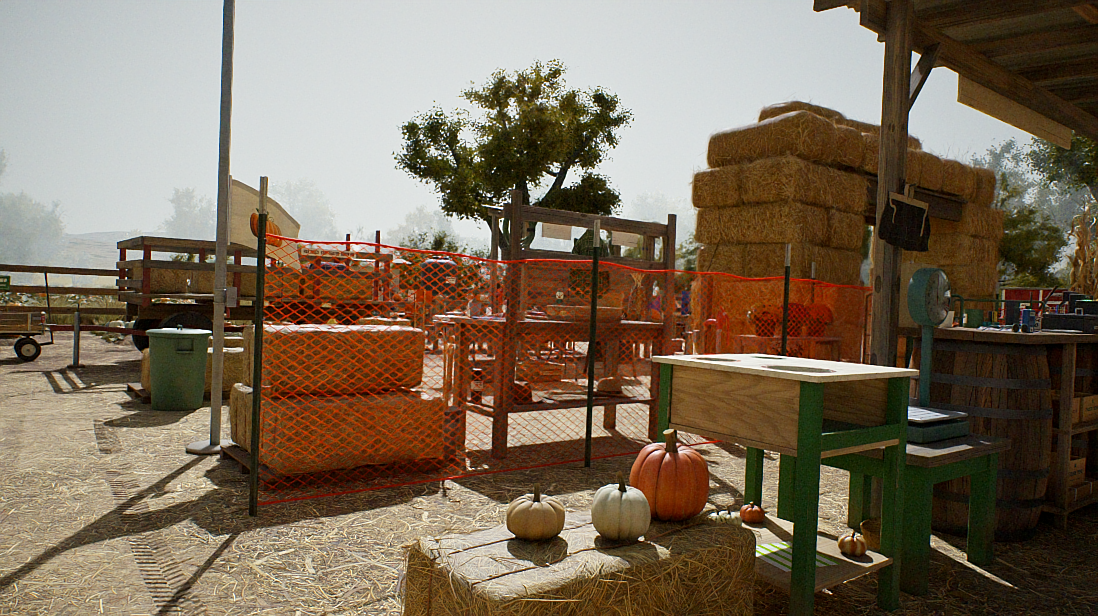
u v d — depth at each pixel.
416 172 41.912
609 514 1.895
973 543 2.905
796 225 7.282
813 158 7.505
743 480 4.128
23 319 8.992
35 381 6.931
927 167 8.843
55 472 3.712
